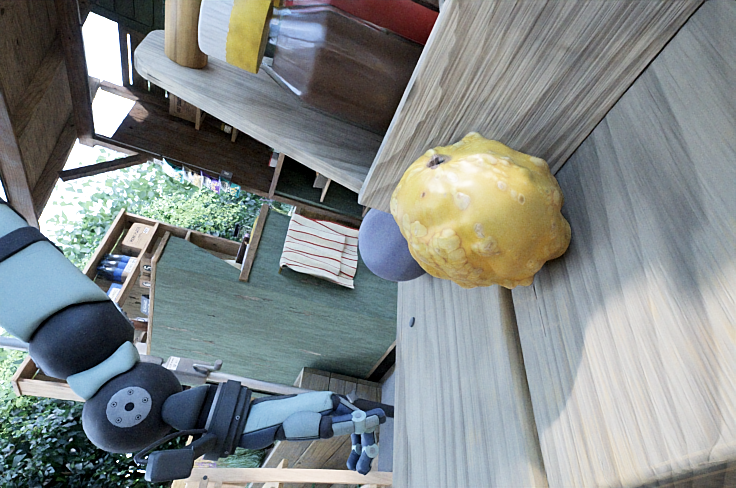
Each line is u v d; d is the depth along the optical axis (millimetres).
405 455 299
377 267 317
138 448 406
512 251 168
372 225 309
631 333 159
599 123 207
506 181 164
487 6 175
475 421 232
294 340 2412
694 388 136
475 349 250
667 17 178
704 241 145
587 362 173
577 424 171
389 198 237
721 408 128
